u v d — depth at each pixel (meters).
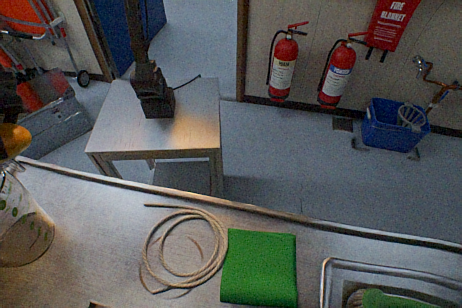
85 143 1.756
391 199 1.488
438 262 0.412
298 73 1.725
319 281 0.401
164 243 0.440
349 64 1.424
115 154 0.802
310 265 0.417
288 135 1.803
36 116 1.490
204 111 0.896
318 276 0.406
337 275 0.404
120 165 1.641
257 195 1.506
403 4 1.196
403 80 1.576
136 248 0.434
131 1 0.614
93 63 2.049
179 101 0.928
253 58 1.711
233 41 2.594
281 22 1.485
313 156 1.687
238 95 1.971
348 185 1.550
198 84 0.990
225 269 0.407
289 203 1.474
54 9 1.702
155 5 2.516
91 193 0.499
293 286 0.386
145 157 0.821
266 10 1.449
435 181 1.559
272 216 0.466
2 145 0.197
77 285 0.393
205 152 0.813
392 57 1.478
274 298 0.372
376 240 0.441
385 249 0.430
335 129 1.831
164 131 0.836
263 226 0.458
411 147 1.638
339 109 1.876
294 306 0.369
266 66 1.736
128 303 0.380
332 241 0.441
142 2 2.274
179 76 2.229
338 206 1.463
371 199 1.490
